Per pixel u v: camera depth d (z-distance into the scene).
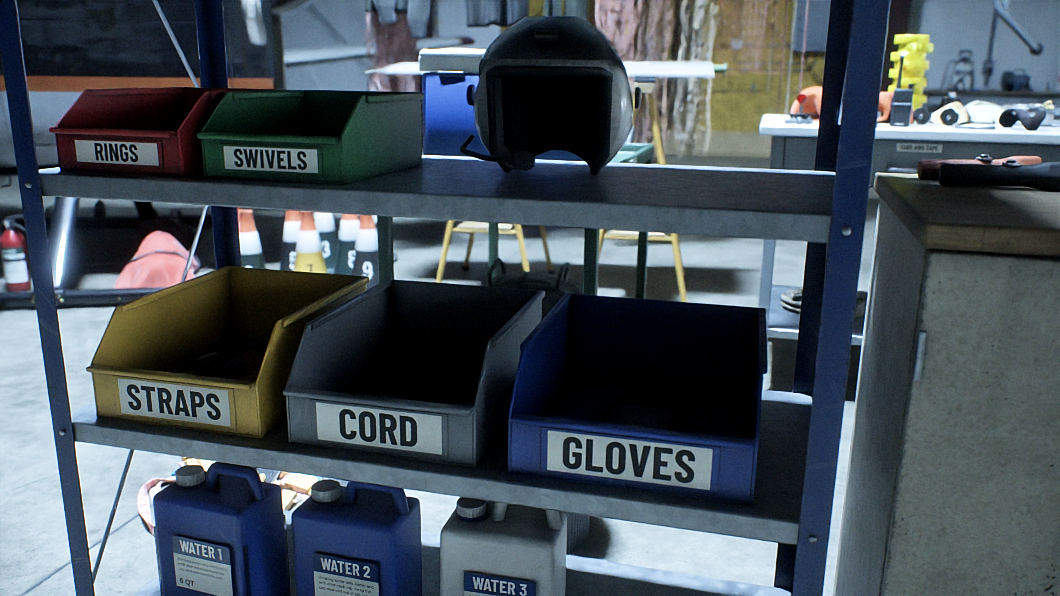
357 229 4.474
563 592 1.482
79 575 1.479
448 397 1.491
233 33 4.315
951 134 2.628
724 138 11.440
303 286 1.714
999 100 9.978
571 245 5.572
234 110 1.309
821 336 1.051
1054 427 1.006
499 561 1.402
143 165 1.276
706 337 1.526
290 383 1.313
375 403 1.256
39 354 3.339
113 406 1.404
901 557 1.092
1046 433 1.010
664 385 1.567
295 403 1.309
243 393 1.335
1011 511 1.042
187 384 1.354
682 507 1.159
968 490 1.050
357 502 1.498
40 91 4.110
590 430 1.176
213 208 1.772
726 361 1.528
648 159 2.821
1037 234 0.943
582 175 1.359
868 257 5.332
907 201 1.127
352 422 1.290
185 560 1.520
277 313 1.744
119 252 5.137
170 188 1.246
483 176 1.329
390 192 1.158
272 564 1.554
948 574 1.082
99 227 5.869
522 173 1.374
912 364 1.041
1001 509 1.045
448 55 2.227
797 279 4.734
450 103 2.256
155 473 2.378
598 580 1.695
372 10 4.651
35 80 4.092
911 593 1.100
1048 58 10.277
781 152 2.807
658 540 2.074
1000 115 2.776
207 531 1.494
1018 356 0.997
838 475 2.423
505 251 5.359
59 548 2.003
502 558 1.400
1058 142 2.558
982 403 1.020
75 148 1.302
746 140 11.373
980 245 0.960
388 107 1.328
